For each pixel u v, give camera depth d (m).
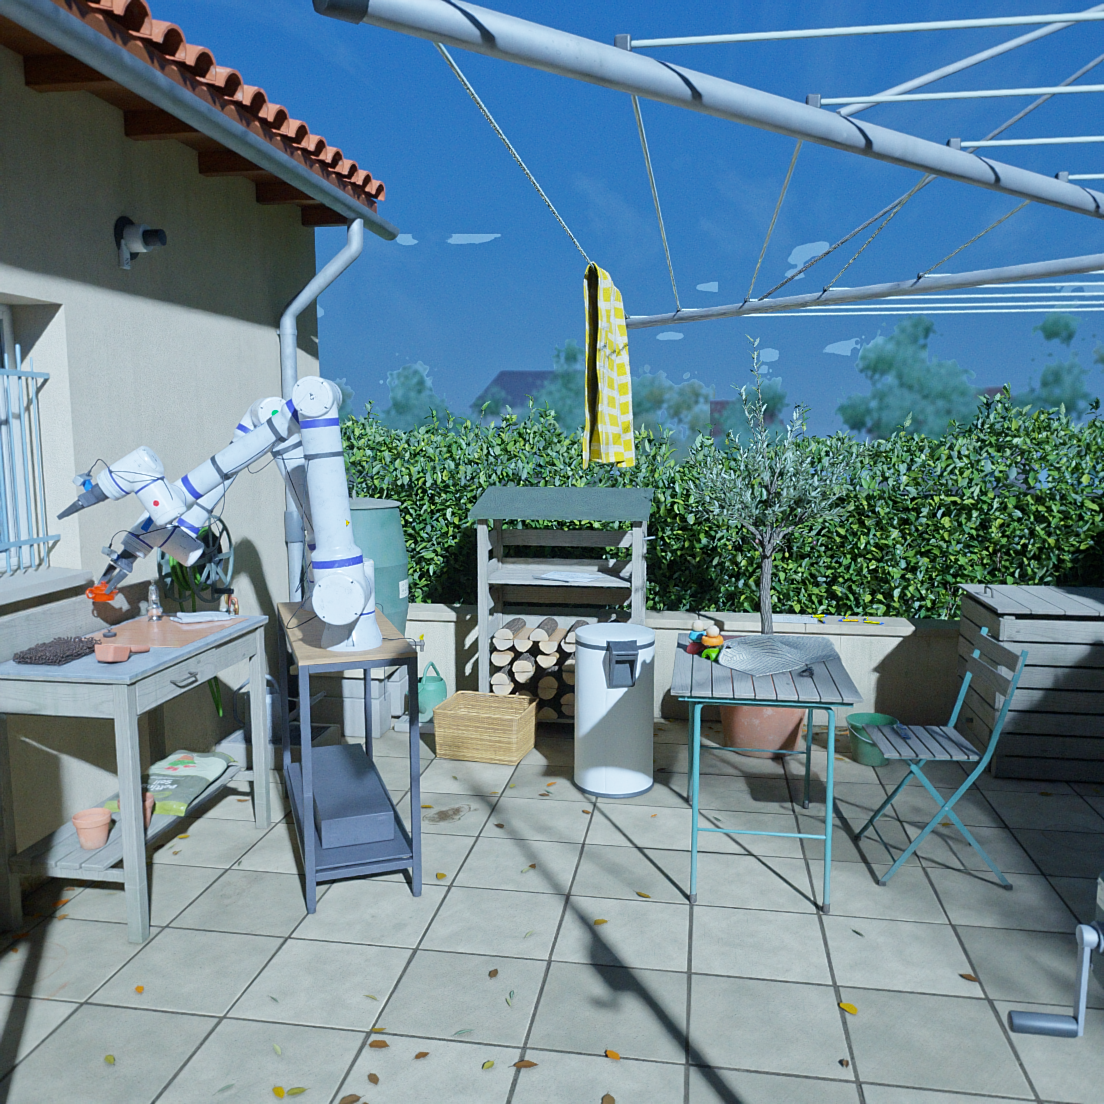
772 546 4.575
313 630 3.438
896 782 4.275
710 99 0.592
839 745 4.773
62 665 2.935
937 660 4.952
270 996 2.656
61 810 3.393
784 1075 2.344
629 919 3.083
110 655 2.913
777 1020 2.559
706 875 3.386
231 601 4.573
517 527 5.686
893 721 4.553
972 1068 2.368
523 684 5.064
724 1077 2.334
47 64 3.109
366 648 3.140
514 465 5.570
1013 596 4.509
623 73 0.551
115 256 3.631
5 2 2.393
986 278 1.320
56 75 3.109
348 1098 2.248
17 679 2.889
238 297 4.591
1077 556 5.304
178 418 4.091
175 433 4.070
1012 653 3.215
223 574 4.094
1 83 3.028
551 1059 2.399
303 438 2.895
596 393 1.526
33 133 3.177
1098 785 4.241
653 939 2.964
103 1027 2.526
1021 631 4.209
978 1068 2.368
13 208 3.093
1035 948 2.915
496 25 0.498
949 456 5.295
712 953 2.886
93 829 3.017
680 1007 2.615
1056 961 2.844
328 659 3.022
